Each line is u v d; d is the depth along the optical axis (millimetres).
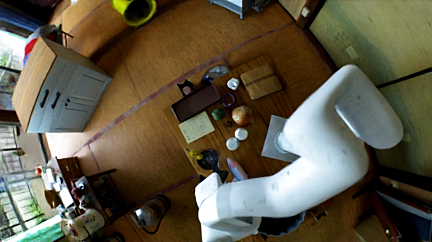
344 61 1225
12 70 1453
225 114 832
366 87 206
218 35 1541
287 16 1461
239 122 780
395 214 909
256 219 351
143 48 1631
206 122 837
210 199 336
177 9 1593
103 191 1474
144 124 1620
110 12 1704
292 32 1458
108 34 1695
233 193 294
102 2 1733
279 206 251
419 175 748
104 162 1680
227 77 831
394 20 527
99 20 1724
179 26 1588
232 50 1525
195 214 1563
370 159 1361
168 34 1600
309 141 207
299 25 1432
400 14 460
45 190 1335
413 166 810
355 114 227
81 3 1799
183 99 843
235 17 1522
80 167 1730
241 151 823
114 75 1669
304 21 1318
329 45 1288
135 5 1340
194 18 1570
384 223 926
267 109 809
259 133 814
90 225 1015
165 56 1600
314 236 1426
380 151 1221
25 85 953
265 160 810
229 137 829
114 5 1375
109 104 1673
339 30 1047
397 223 870
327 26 1146
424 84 522
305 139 210
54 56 893
